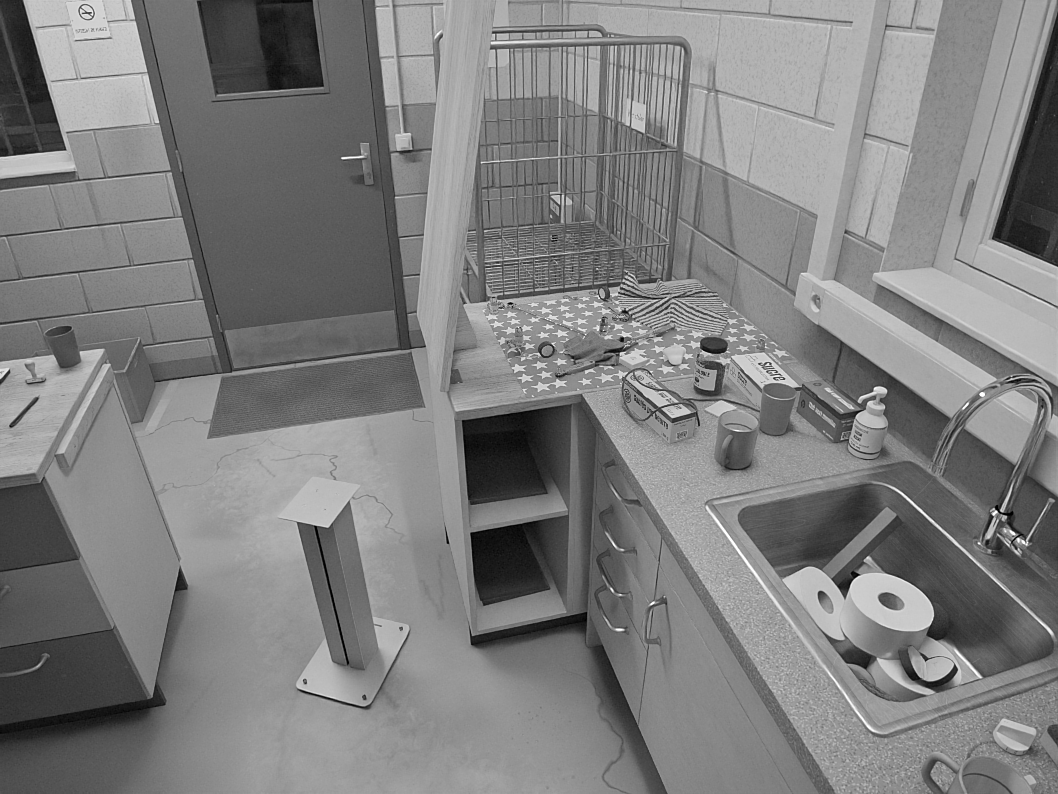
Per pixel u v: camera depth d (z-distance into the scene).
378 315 3.721
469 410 1.616
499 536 2.358
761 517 1.324
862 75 1.373
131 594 1.845
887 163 1.393
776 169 1.770
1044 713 0.912
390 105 3.210
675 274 2.440
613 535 1.714
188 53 2.895
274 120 3.117
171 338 3.499
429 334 1.815
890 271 1.459
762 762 1.101
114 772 1.779
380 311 3.713
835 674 0.978
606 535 1.614
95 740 1.858
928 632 1.191
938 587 1.248
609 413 1.589
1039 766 0.847
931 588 1.265
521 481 2.005
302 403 3.384
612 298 2.148
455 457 1.754
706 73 2.030
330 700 1.978
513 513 1.894
